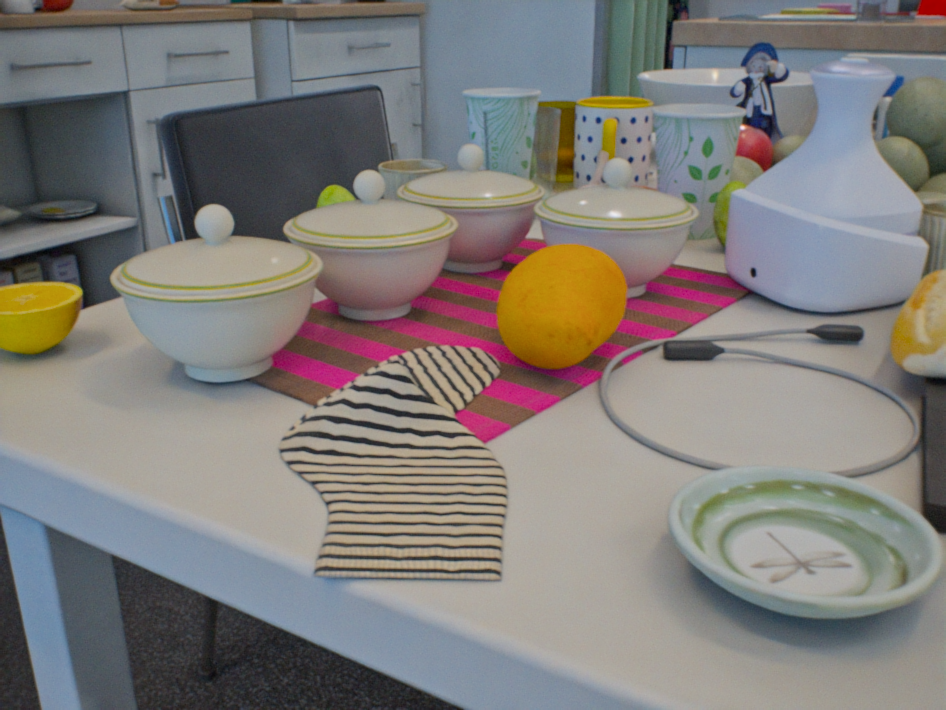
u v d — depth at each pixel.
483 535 0.381
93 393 0.523
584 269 0.538
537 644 0.321
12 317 0.543
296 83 2.606
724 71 1.331
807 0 3.499
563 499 0.412
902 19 1.376
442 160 3.203
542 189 0.731
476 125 0.953
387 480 0.424
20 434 0.475
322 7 2.603
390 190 0.840
